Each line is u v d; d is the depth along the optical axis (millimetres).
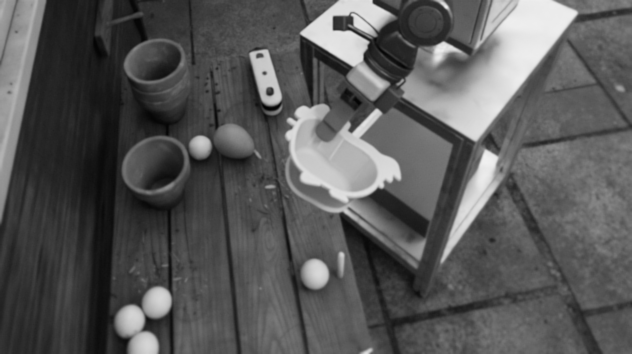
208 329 859
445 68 1199
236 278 911
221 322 865
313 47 1288
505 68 1191
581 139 1950
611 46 2244
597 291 1595
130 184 929
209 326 862
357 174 822
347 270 912
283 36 2373
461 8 1088
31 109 850
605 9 2393
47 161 863
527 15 1300
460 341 1521
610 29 2310
